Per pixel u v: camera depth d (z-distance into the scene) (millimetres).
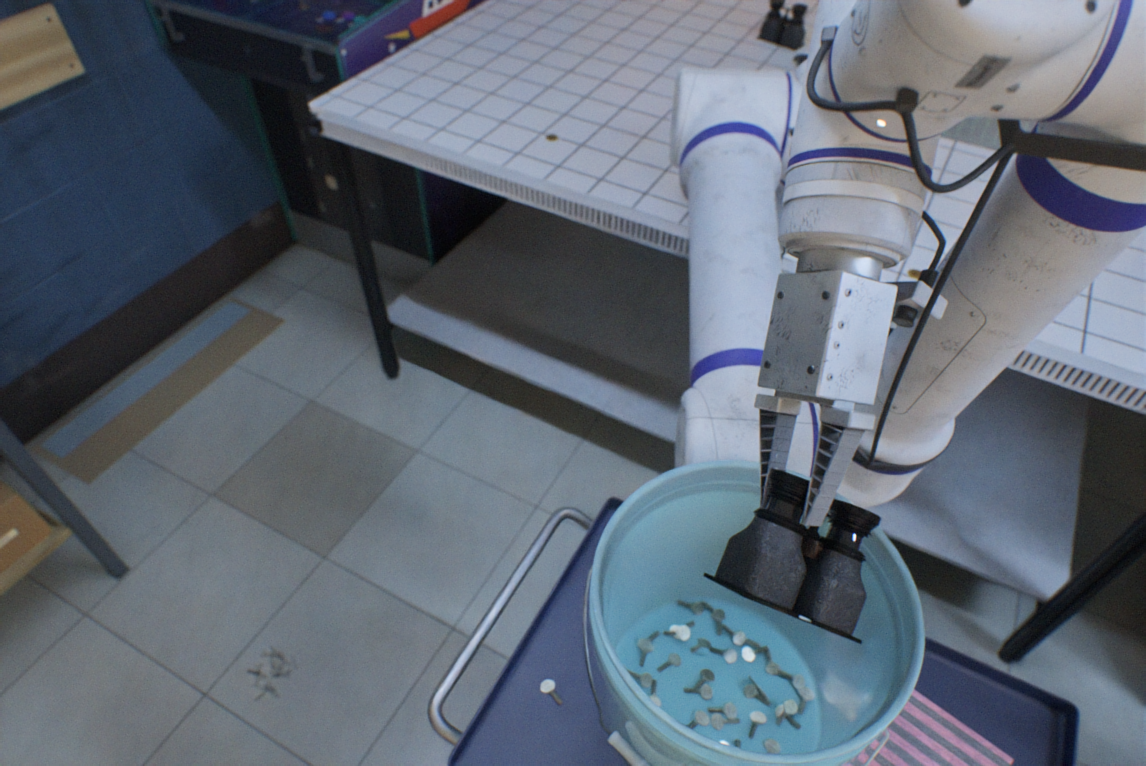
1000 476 1808
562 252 2395
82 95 1915
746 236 1009
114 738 1597
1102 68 378
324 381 2314
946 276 522
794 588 526
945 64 366
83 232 2050
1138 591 1857
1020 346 609
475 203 2525
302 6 1890
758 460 852
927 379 672
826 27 473
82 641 1741
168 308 2391
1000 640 1766
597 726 881
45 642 1739
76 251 2053
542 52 1858
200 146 2276
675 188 1444
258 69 1920
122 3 1918
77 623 1771
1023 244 517
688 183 1153
